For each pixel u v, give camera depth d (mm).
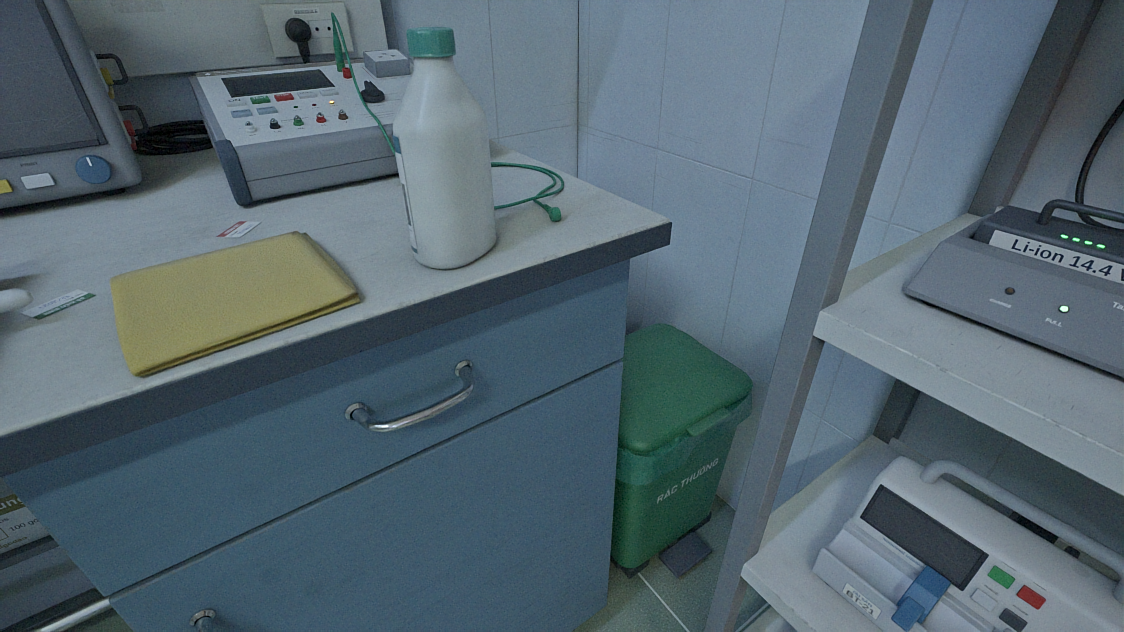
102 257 492
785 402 540
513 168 708
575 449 721
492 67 1150
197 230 543
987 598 553
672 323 1278
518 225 545
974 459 794
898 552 619
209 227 549
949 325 453
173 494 424
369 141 636
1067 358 412
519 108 1229
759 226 982
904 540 614
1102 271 425
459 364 533
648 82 1098
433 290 433
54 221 568
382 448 527
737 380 1030
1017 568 540
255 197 592
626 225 542
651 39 1055
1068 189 612
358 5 888
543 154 1322
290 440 464
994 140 655
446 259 452
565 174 684
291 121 631
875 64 375
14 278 459
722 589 741
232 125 608
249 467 452
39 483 366
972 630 559
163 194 636
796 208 908
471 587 724
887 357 436
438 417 552
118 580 430
